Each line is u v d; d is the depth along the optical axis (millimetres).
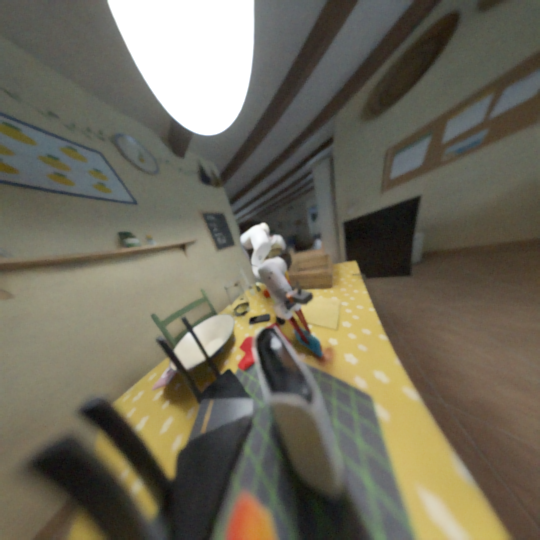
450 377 792
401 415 242
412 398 256
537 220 1608
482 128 1532
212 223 1647
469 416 690
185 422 330
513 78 1449
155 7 415
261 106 1368
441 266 1667
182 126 1181
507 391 746
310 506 204
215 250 1658
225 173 1987
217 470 239
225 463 242
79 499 160
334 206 2277
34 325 776
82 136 969
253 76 1169
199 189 1560
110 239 959
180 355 466
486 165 1582
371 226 1590
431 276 1540
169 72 465
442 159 1643
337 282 692
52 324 802
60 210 854
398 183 1812
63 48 915
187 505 226
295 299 310
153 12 414
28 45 910
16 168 804
